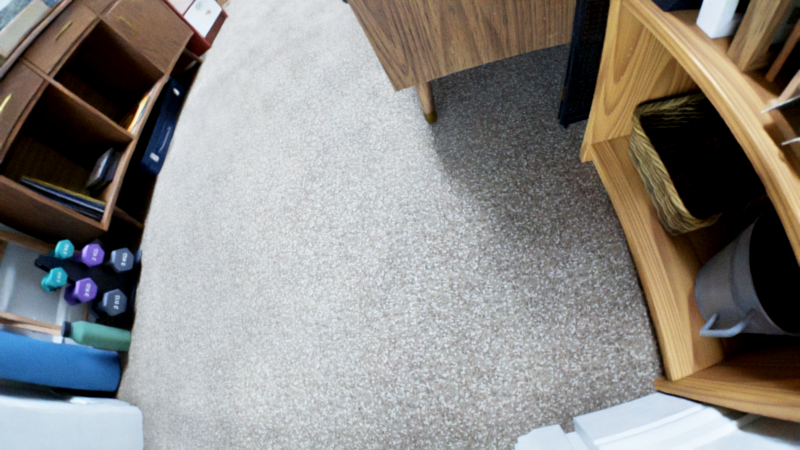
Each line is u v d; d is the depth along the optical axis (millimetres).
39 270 706
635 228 354
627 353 343
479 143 556
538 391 371
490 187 515
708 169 327
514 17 378
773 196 111
